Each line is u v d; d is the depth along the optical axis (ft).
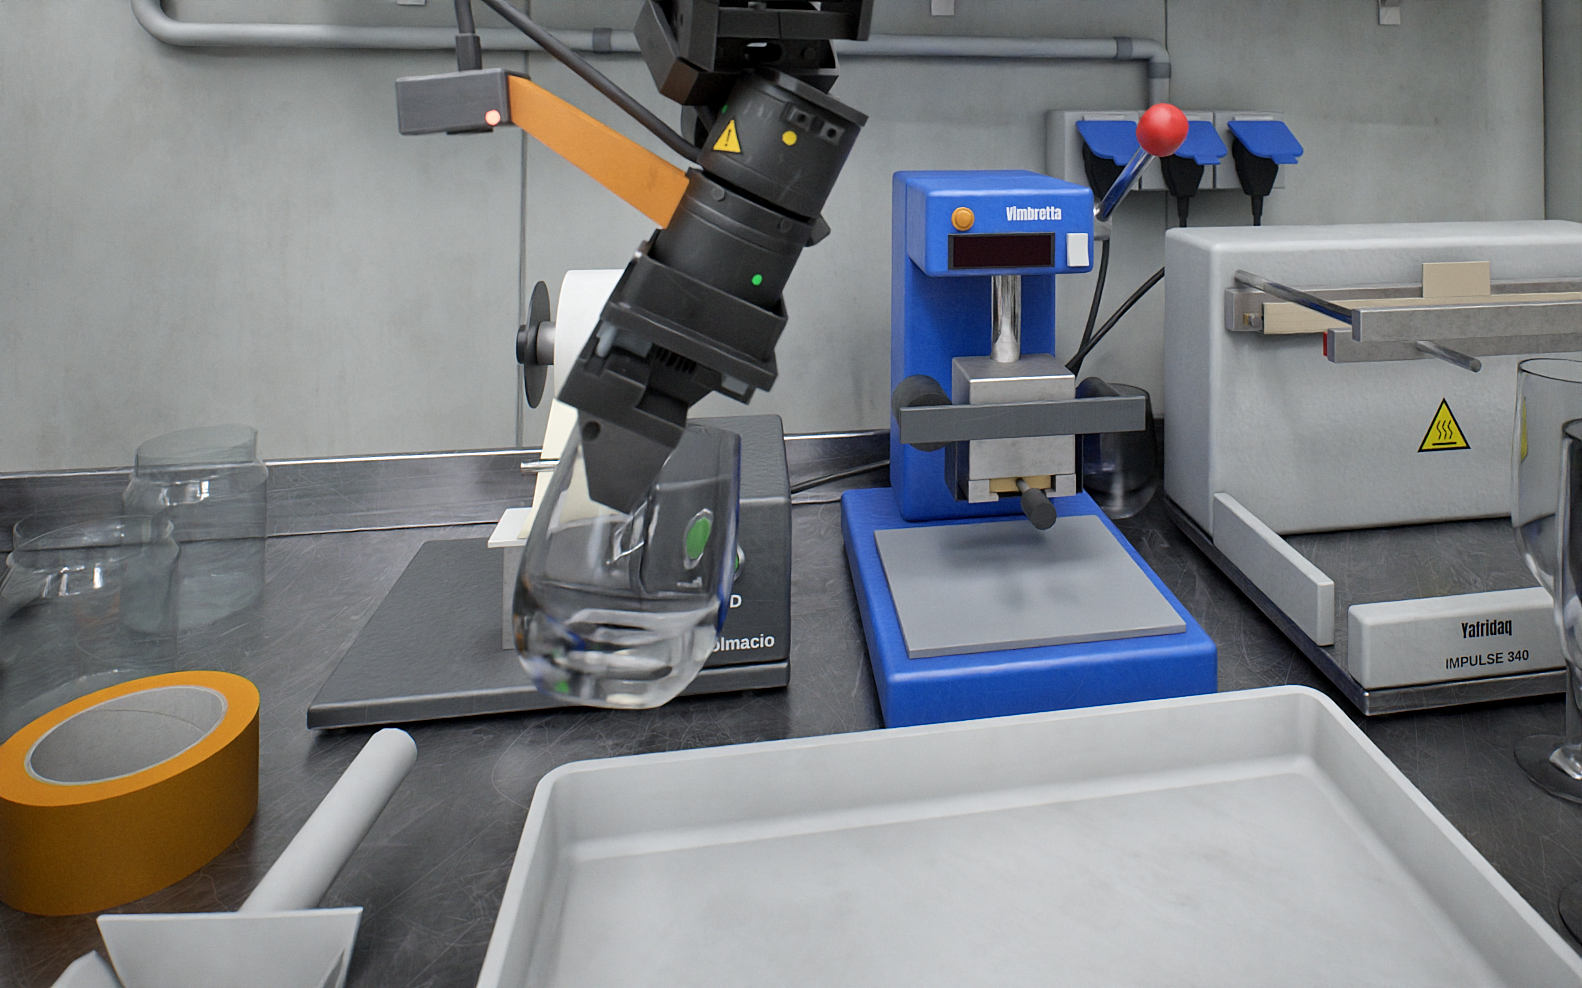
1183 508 2.778
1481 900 1.417
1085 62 3.457
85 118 2.900
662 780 1.642
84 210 2.891
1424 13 3.700
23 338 2.852
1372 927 1.474
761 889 1.537
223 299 2.950
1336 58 3.629
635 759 1.647
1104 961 1.414
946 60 3.369
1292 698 1.848
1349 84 3.635
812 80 1.535
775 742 1.694
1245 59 3.564
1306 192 3.590
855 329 3.284
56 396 2.863
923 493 2.568
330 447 2.989
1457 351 2.339
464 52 1.421
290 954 1.243
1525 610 2.027
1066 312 3.415
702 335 1.296
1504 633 2.016
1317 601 2.126
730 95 1.430
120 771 1.731
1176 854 1.615
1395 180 3.656
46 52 2.887
